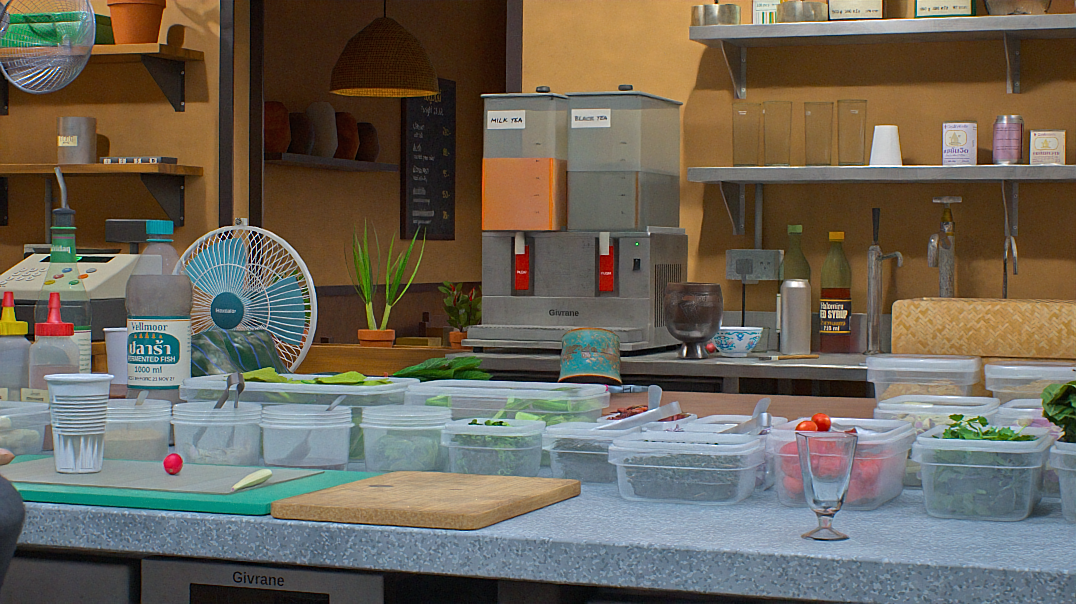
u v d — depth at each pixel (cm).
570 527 173.9
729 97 460.8
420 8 947.9
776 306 457.8
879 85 448.4
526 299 440.6
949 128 428.1
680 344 462.5
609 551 165.8
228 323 462.7
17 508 57.8
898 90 447.0
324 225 855.6
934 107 444.2
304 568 184.0
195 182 511.3
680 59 464.8
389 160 917.5
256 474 190.6
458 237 996.9
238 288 462.2
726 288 462.0
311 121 806.9
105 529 183.2
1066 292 434.8
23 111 529.5
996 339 225.9
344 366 497.2
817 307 454.4
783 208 456.8
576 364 256.3
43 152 527.5
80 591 190.5
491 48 1034.7
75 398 197.9
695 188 464.1
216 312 463.8
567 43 474.7
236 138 516.2
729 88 460.8
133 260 488.0
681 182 465.3
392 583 182.6
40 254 500.1
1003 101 438.8
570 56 474.5
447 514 171.6
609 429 207.0
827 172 432.8
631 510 185.7
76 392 197.9
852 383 451.9
